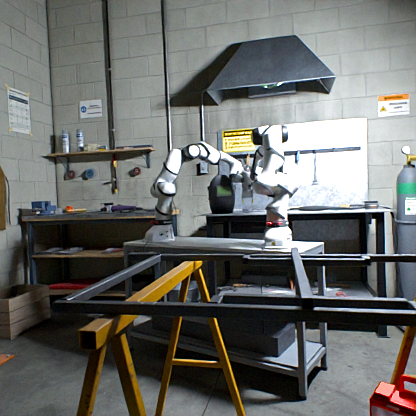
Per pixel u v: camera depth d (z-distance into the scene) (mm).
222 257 1493
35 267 3484
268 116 3475
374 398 1345
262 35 3454
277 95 3448
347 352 2343
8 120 3370
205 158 2608
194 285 3199
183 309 828
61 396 1953
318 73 2890
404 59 3194
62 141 3790
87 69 3872
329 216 2609
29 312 2972
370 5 3236
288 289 3020
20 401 1924
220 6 3529
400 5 3184
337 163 3342
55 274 3961
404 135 3221
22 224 3510
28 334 2885
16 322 2844
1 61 3308
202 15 3572
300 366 1823
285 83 3359
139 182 3801
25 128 3578
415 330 1371
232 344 2113
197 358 2335
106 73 3826
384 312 736
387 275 3306
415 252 2762
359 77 3283
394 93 3224
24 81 3585
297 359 1934
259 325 2152
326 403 1792
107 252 3401
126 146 3674
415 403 1286
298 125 3403
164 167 2487
